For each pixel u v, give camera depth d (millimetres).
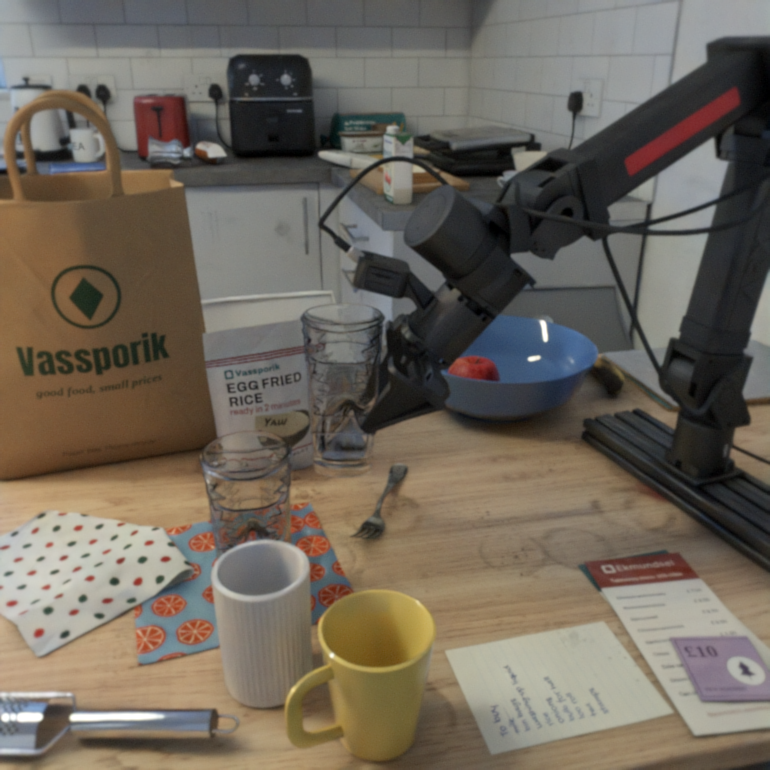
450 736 549
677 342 793
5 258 779
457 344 670
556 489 868
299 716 494
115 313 823
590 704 576
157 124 2292
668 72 1564
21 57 2439
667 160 657
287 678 568
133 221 800
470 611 675
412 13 2639
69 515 794
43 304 800
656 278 1683
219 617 555
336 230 2280
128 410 882
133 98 2303
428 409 659
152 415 898
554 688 591
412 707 514
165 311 857
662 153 654
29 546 761
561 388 957
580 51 1924
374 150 2406
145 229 812
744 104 661
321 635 511
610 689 590
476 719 563
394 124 2625
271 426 865
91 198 967
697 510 803
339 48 2632
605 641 639
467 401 966
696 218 1524
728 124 664
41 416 853
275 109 2342
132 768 525
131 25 2470
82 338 820
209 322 1362
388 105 2741
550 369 1124
